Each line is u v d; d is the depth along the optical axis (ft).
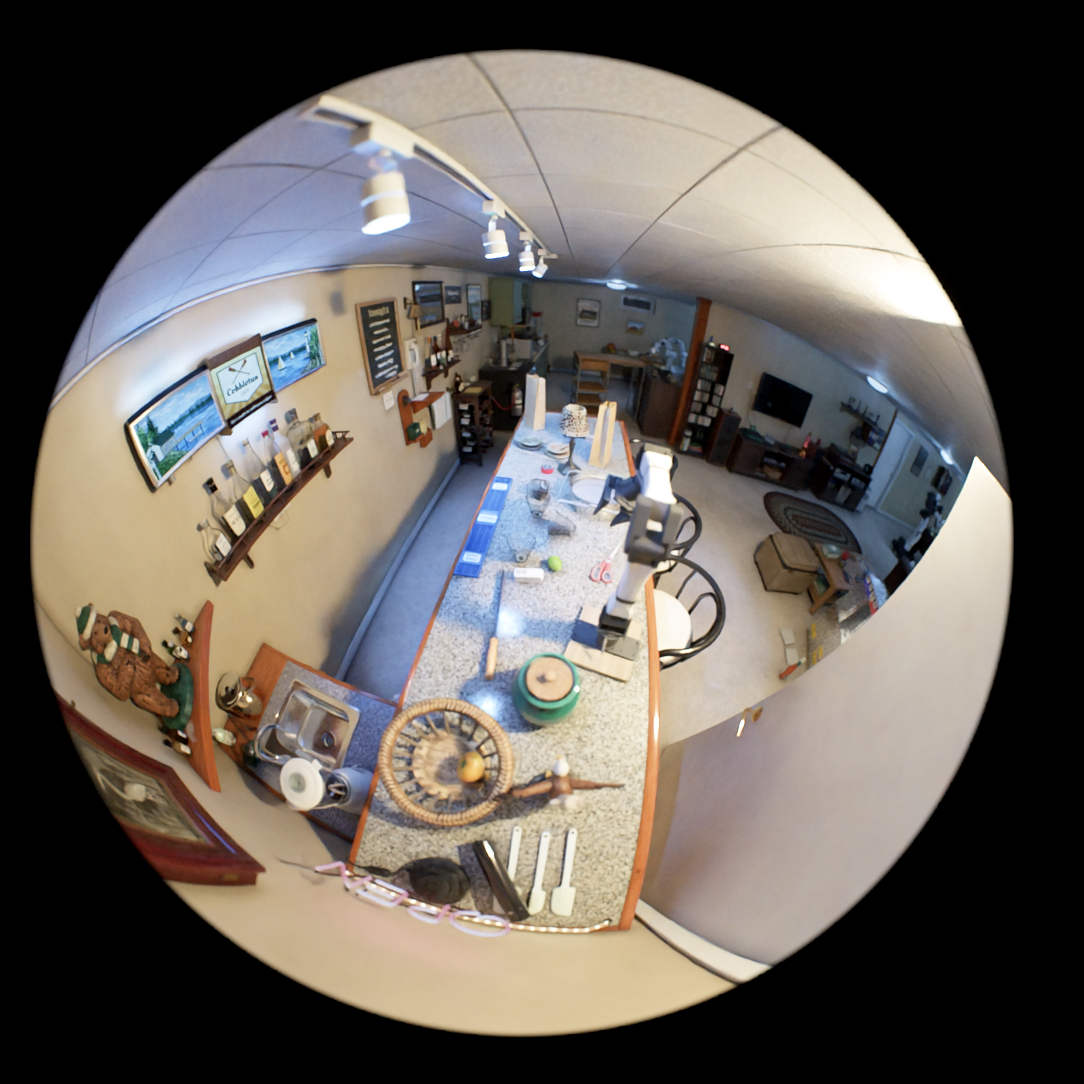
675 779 3.275
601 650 2.688
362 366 4.888
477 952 0.564
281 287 2.331
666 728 4.978
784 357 8.381
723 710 5.059
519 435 5.754
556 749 2.115
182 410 1.549
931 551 0.659
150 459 1.286
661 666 3.317
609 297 16.639
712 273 3.342
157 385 1.187
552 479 4.689
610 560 3.510
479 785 1.841
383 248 2.874
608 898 1.120
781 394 9.325
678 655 2.946
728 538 8.781
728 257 2.059
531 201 1.630
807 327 4.098
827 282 1.074
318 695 3.054
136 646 1.007
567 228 2.572
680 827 2.126
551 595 3.203
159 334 0.897
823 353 7.211
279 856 0.839
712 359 9.230
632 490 2.549
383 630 6.549
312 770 1.555
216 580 2.611
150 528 1.528
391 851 1.386
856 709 0.983
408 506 8.077
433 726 2.092
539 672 2.084
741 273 2.538
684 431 11.769
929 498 5.195
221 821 0.721
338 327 3.860
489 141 0.568
